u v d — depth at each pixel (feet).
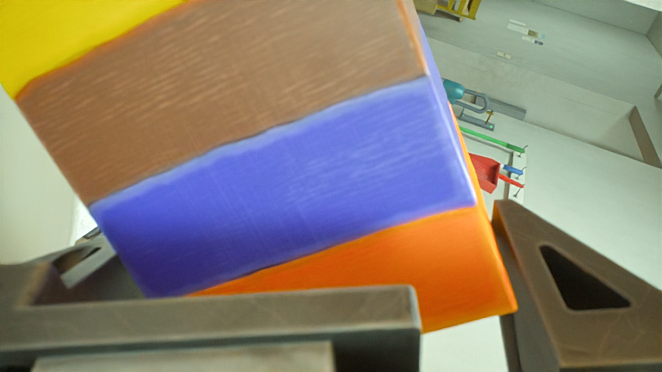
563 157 9.831
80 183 0.328
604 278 0.337
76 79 0.299
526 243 0.368
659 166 10.720
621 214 8.453
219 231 0.330
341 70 0.278
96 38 0.287
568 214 8.063
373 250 0.322
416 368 0.244
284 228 0.324
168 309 0.241
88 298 0.307
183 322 0.235
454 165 0.293
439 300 0.331
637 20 22.471
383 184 0.303
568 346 0.300
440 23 16.313
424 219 0.309
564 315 0.316
